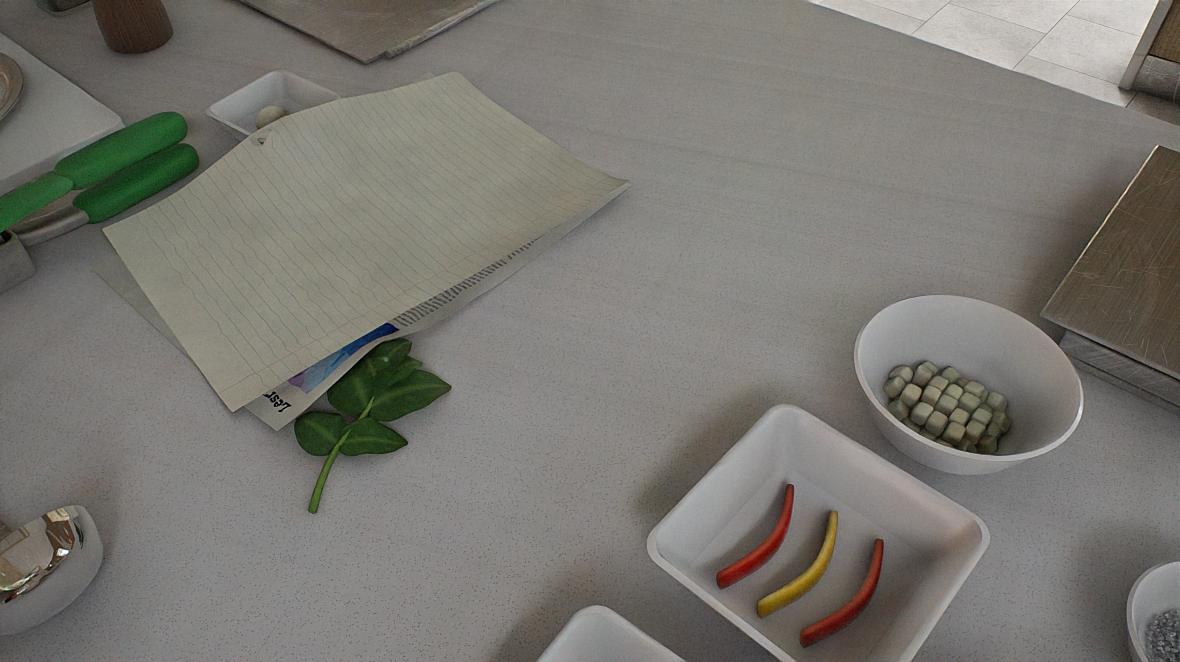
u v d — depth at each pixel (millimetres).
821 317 546
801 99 710
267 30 796
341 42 768
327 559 438
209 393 511
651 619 414
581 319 547
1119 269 532
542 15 809
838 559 428
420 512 455
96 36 793
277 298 561
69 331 546
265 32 794
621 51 764
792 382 511
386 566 435
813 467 448
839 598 414
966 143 667
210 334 541
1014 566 431
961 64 743
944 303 488
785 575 422
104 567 436
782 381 511
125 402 507
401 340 521
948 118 689
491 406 502
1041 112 693
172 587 429
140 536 448
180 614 419
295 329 542
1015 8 2698
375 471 473
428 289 558
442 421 495
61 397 510
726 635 409
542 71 743
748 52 760
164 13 771
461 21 803
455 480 468
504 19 804
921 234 597
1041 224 602
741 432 487
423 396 494
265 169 626
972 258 580
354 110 669
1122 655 400
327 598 424
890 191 629
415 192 633
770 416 445
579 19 803
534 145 670
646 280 570
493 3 820
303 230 604
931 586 396
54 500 463
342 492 464
